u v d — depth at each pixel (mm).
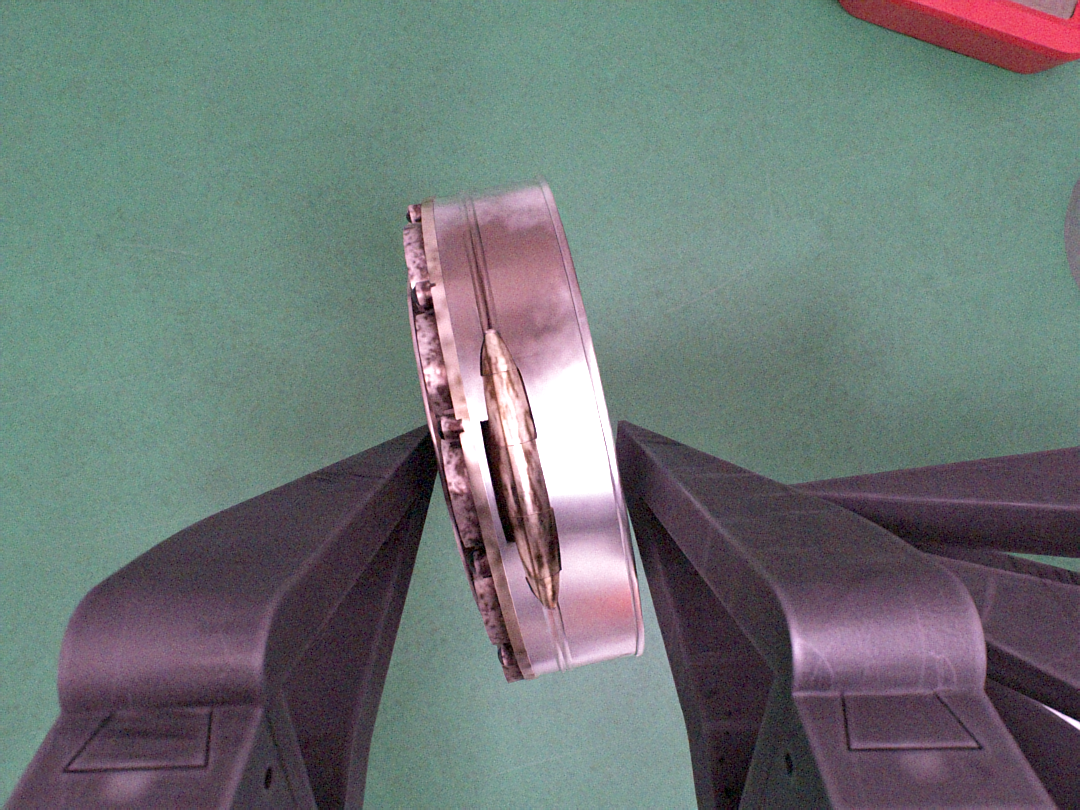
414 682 374
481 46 383
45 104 375
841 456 384
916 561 78
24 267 372
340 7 381
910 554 80
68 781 64
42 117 374
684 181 384
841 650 71
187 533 87
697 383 382
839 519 90
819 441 384
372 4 381
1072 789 96
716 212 385
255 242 376
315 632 83
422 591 375
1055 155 391
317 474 110
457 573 376
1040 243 390
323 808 98
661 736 377
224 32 378
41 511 370
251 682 69
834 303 385
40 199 374
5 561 369
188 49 378
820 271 386
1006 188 390
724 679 106
